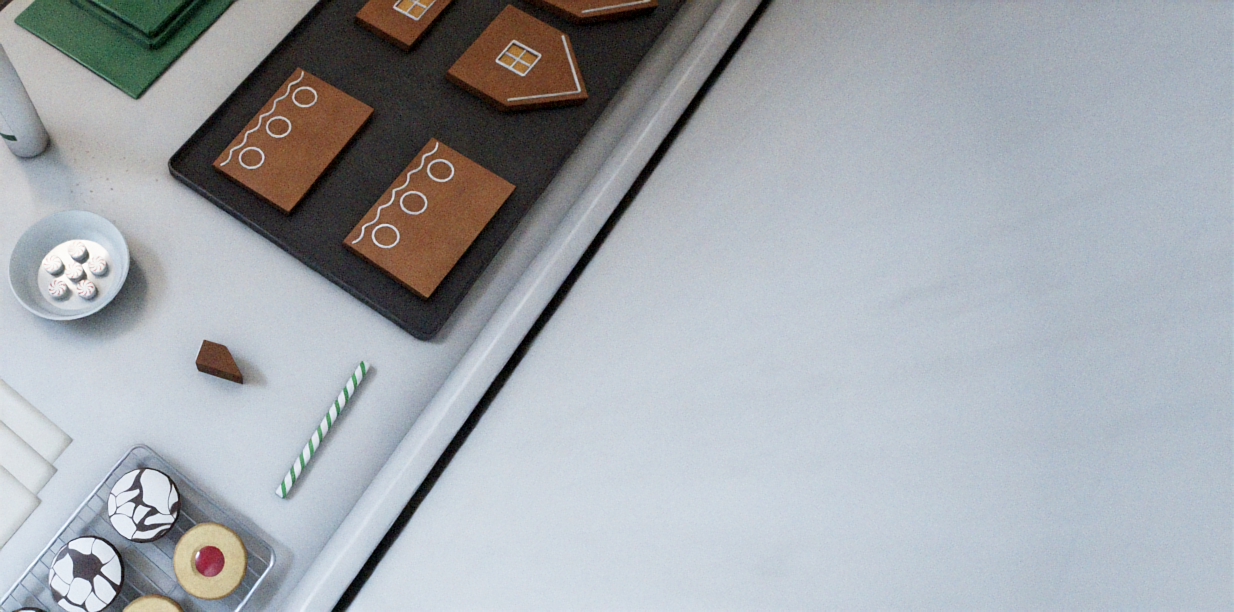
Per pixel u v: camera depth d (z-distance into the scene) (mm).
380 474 370
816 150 182
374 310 419
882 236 125
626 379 192
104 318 431
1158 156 83
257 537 365
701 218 234
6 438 408
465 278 420
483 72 463
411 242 422
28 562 382
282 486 379
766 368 129
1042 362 77
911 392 92
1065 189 92
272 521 381
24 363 424
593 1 478
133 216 456
